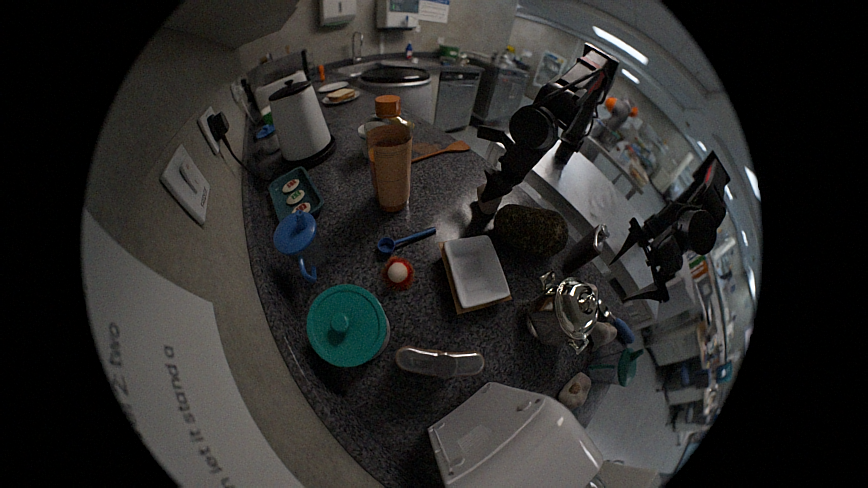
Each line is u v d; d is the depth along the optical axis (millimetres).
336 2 594
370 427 209
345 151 505
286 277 315
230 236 211
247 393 91
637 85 1857
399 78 786
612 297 338
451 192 446
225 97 288
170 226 78
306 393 170
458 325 303
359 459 133
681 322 568
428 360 171
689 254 639
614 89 2898
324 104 708
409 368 175
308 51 925
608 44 1176
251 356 132
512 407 137
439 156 515
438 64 1334
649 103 2026
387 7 797
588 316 201
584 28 1211
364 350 202
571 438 70
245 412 70
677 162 2058
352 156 494
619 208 480
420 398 241
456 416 189
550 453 66
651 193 2821
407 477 143
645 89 1583
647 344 958
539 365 269
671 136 1867
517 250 383
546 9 1290
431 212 412
